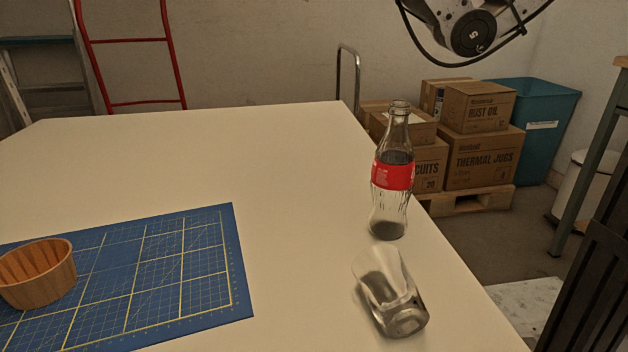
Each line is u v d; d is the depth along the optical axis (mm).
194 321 327
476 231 1699
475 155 1692
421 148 1621
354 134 756
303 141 729
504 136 1668
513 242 1618
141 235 449
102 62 1789
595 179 1522
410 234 438
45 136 801
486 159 1715
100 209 513
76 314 339
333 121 838
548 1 416
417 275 374
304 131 782
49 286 344
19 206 528
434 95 1873
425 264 389
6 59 1657
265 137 756
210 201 524
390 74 2051
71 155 698
